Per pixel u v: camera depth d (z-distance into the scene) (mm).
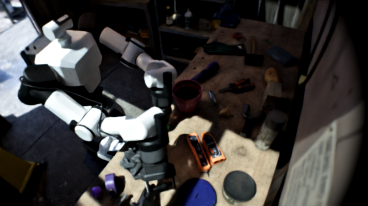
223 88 1015
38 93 681
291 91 944
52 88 693
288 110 873
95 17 923
